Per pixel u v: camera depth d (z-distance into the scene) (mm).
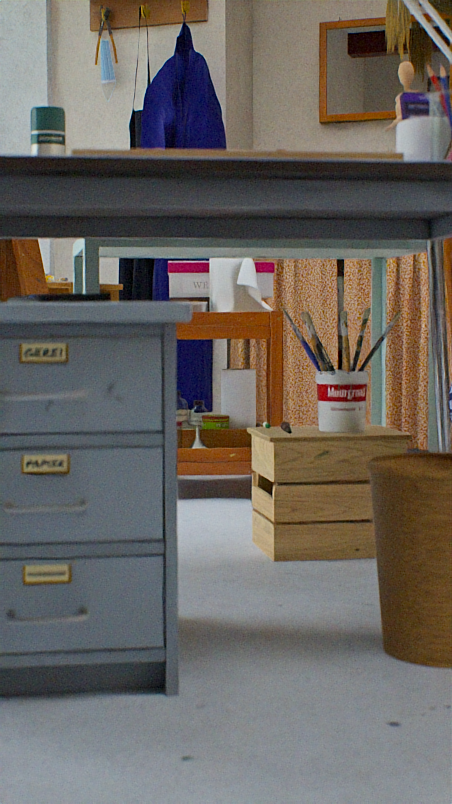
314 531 2681
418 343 4648
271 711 1654
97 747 1517
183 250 2636
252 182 1713
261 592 2373
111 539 1696
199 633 2065
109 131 5105
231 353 4984
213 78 4942
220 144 4855
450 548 1824
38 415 1671
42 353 1665
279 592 2372
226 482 3970
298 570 2578
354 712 1648
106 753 1496
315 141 5183
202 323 3555
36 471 1674
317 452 2671
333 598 2319
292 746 1518
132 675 1752
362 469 2692
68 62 5146
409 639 1875
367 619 2157
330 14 5128
